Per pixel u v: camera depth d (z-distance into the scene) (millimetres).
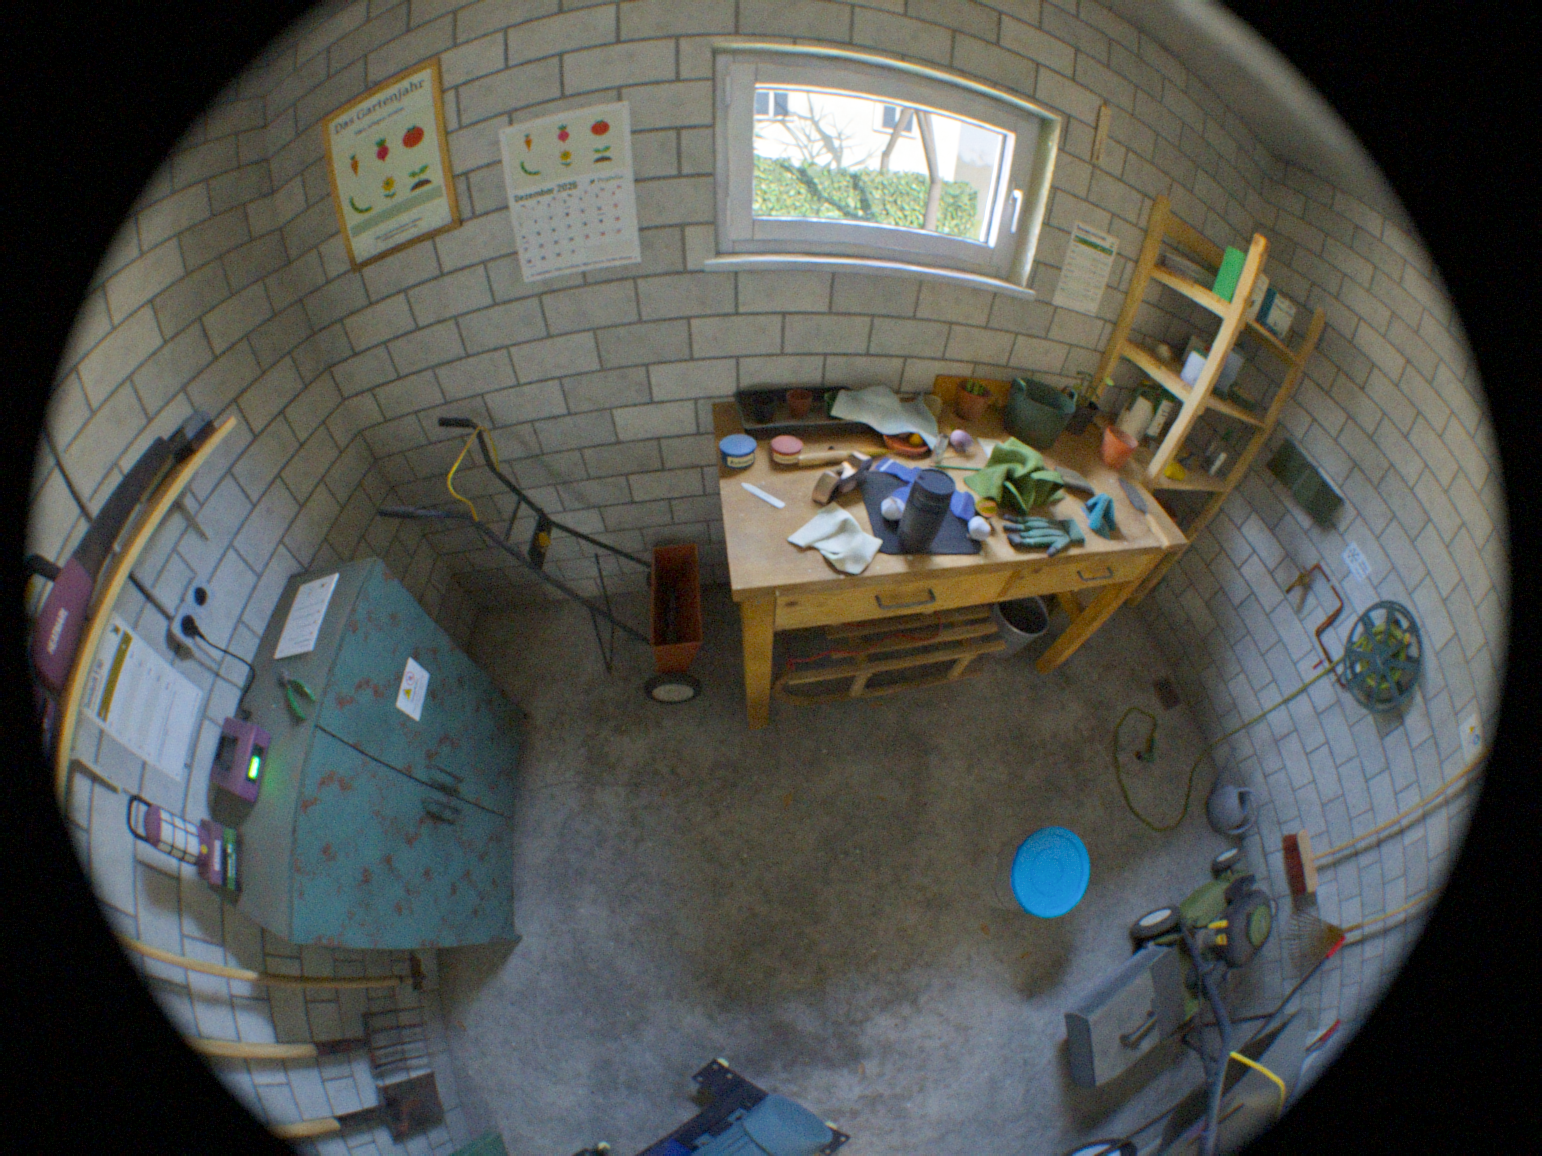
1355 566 578
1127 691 1531
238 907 217
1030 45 346
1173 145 451
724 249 916
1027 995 836
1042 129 596
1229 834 1026
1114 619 1779
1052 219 779
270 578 622
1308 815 654
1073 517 936
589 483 1352
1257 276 450
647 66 449
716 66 509
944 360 1165
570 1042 750
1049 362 1175
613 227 759
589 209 709
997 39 359
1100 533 893
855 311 1025
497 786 1103
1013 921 1016
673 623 1620
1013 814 1255
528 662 1598
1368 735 448
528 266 780
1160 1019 500
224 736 362
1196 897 828
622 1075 698
